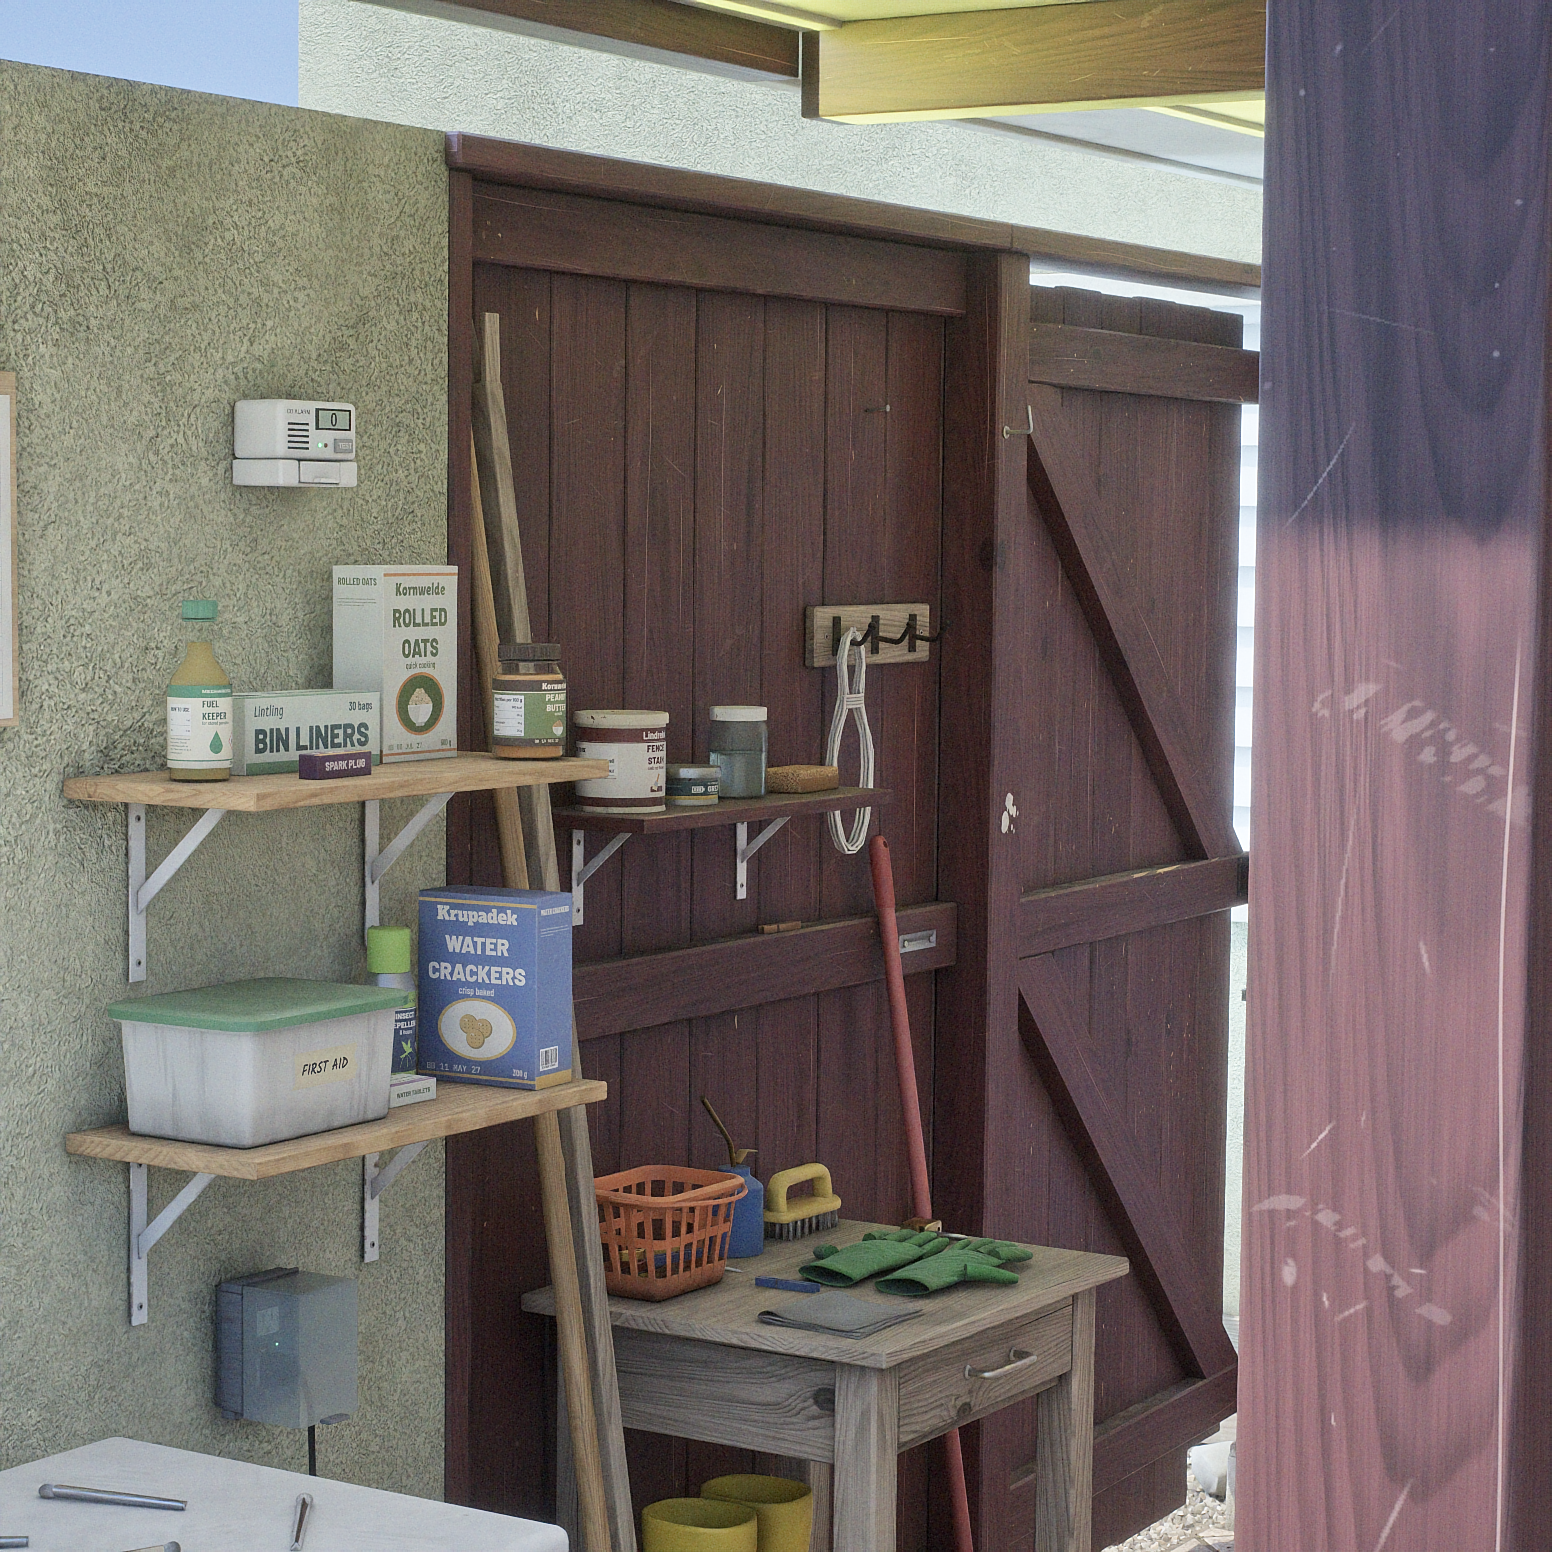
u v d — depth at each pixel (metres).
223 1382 3.479
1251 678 6.890
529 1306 4.058
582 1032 4.095
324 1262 3.635
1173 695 5.484
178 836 3.410
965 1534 4.646
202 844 3.442
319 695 3.396
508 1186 4.050
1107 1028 5.412
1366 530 1.339
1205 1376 5.742
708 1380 3.977
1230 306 6.789
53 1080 3.281
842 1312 3.965
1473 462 1.314
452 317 3.736
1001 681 4.819
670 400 4.252
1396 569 1.333
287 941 3.560
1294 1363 1.376
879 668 4.711
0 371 3.157
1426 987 1.337
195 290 3.391
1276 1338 1.380
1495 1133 1.325
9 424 3.167
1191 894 5.586
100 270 3.279
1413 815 1.335
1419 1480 1.350
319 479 3.445
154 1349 3.417
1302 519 1.353
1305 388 1.349
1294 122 1.344
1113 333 5.214
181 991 3.363
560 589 4.078
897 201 7.197
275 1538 2.905
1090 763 5.307
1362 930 1.349
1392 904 1.342
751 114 7.375
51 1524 2.937
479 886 3.664
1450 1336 1.340
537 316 4.012
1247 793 6.912
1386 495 1.333
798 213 4.278
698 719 4.340
